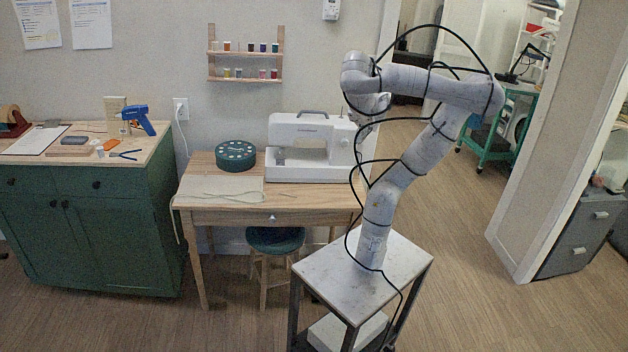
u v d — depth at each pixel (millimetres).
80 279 1483
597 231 1837
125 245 1393
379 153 3395
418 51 5160
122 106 1280
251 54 1378
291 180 1447
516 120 3318
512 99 3796
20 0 1119
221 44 1394
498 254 2220
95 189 1179
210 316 1627
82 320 1436
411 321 1724
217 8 1310
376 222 1001
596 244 1921
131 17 1264
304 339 1360
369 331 1315
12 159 1091
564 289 1940
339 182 1484
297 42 1435
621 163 2126
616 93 1286
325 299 1006
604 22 1304
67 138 1273
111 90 1417
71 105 1415
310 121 1379
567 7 1518
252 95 1537
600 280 2009
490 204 2789
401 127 4050
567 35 1551
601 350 1514
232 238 1976
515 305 1831
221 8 1313
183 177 1378
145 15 1272
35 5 1141
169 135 1512
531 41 3802
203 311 1647
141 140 1330
